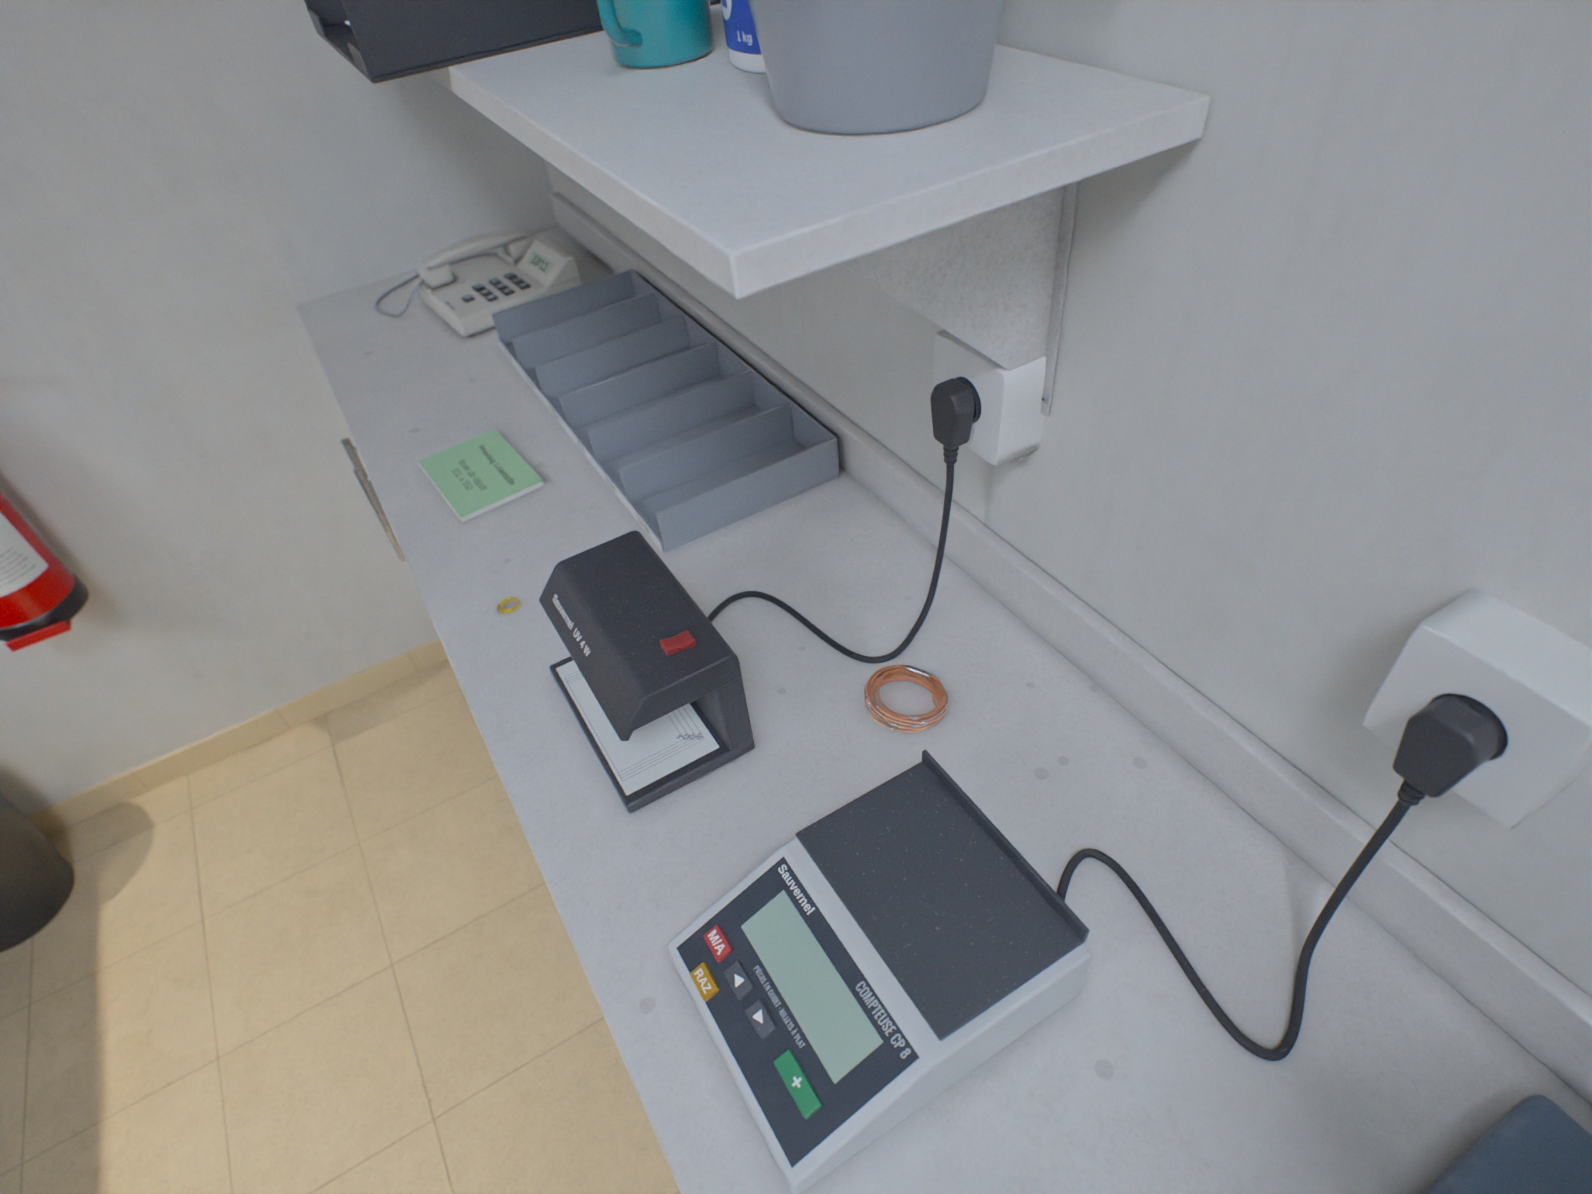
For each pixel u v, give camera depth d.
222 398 1.599
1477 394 0.438
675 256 1.280
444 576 0.980
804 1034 0.557
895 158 0.462
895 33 0.447
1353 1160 0.523
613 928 0.668
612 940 0.662
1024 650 0.826
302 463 1.736
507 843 1.786
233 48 1.334
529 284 1.421
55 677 1.731
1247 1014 0.585
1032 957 0.544
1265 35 0.453
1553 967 0.534
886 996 0.549
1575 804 0.481
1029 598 0.824
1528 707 0.434
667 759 0.755
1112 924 0.636
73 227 1.359
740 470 1.064
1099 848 0.678
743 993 0.583
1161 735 0.739
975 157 0.452
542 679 0.856
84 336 1.444
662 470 1.029
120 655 1.770
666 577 0.755
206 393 1.581
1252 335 0.531
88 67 1.267
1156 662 0.724
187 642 1.825
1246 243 0.510
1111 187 0.574
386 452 1.173
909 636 0.842
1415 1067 0.554
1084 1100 0.558
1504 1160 0.483
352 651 2.033
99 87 1.285
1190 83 0.498
